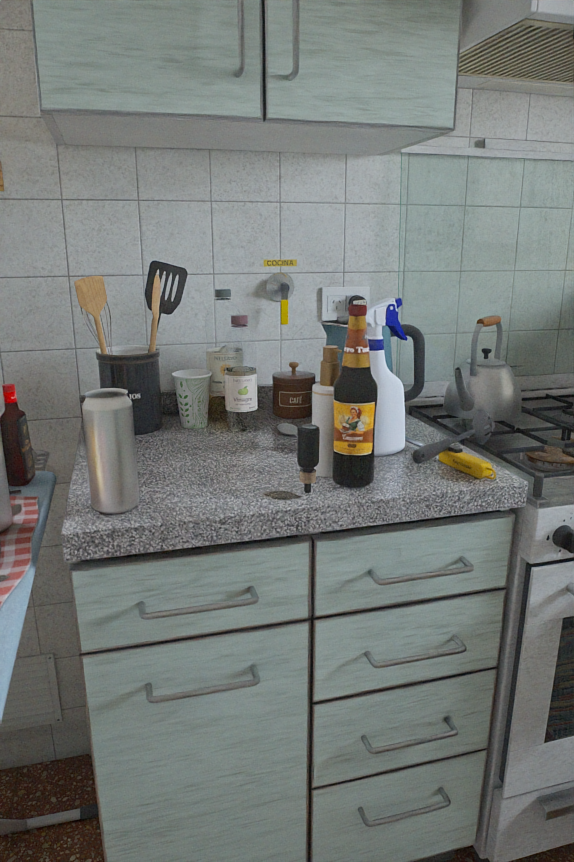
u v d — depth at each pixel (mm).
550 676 1102
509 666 1123
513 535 1069
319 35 973
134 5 897
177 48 927
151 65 924
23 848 1342
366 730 1065
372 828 1134
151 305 1262
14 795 1475
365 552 965
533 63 1207
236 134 1102
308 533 951
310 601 962
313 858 1116
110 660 901
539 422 1472
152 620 901
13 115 1177
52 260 1265
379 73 1013
